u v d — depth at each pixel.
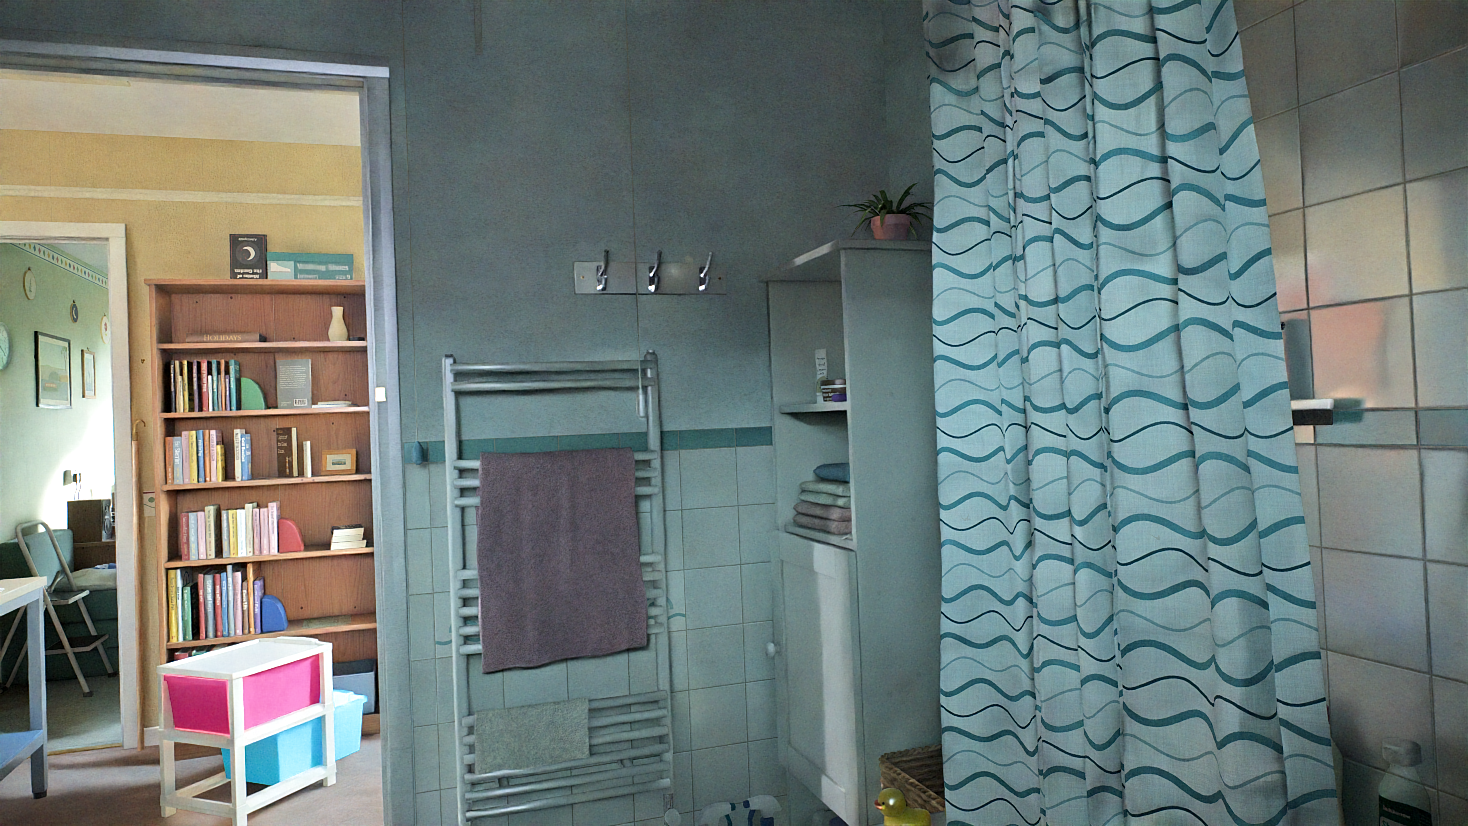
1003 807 1.212
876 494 1.997
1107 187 0.935
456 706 2.117
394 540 2.146
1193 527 0.888
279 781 3.083
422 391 2.188
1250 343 0.872
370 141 2.159
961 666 1.228
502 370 2.161
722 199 2.434
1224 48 0.884
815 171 2.518
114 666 4.873
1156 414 0.912
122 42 2.006
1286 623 0.850
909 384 2.030
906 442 2.023
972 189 1.236
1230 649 0.816
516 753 2.126
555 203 2.298
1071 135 1.039
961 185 1.238
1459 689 1.209
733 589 2.407
